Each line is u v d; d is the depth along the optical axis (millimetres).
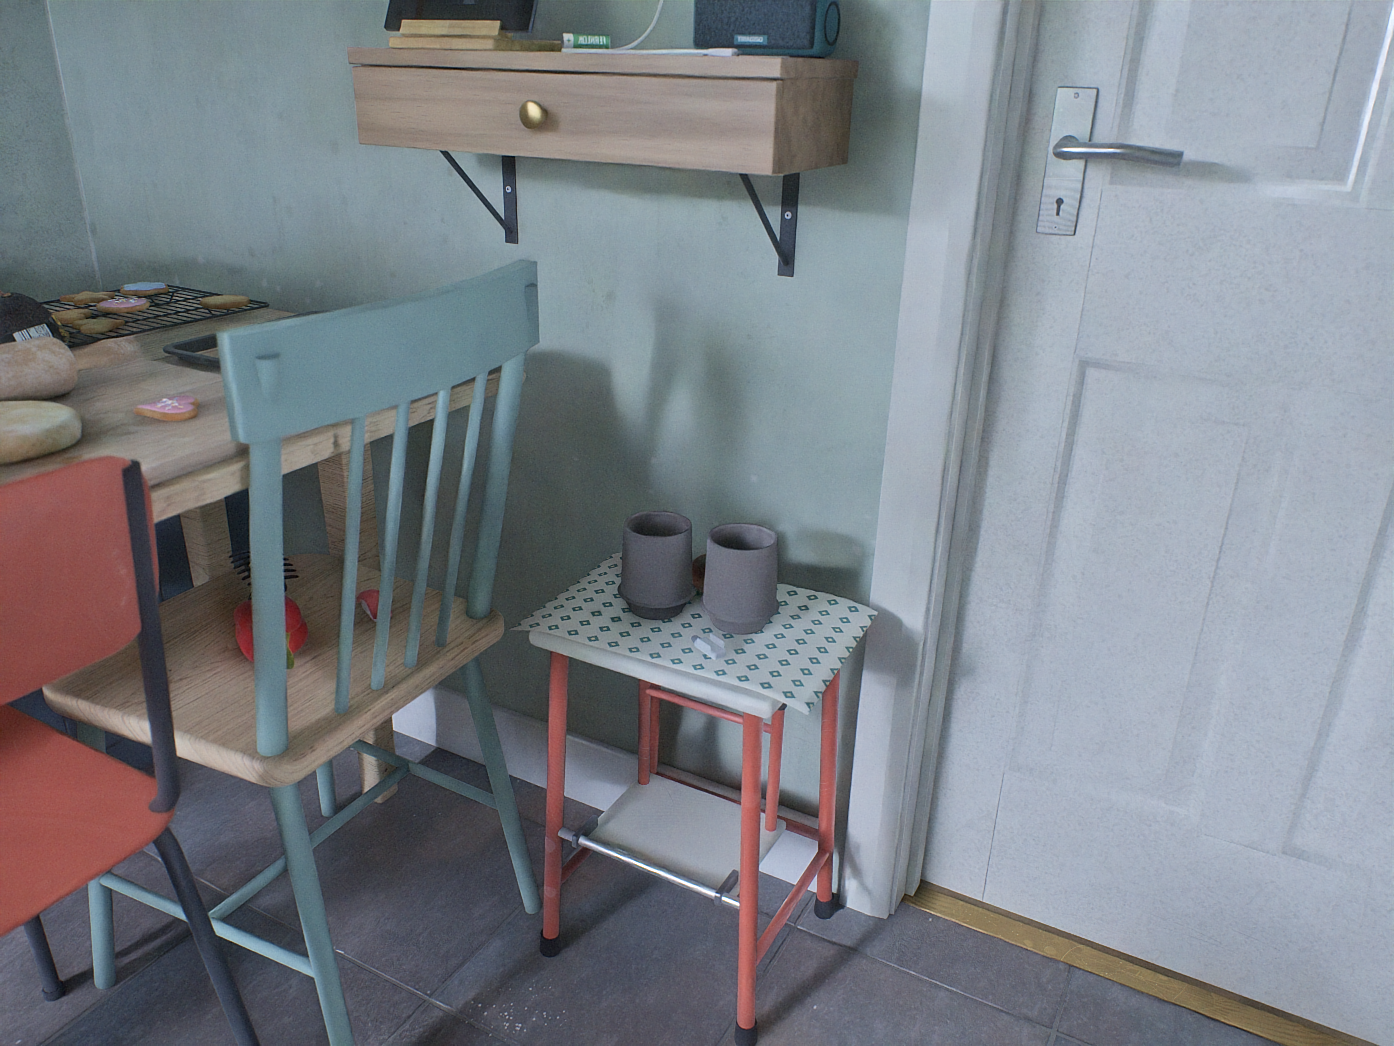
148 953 1425
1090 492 1276
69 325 1447
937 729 1451
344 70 1488
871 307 1238
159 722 935
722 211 1287
